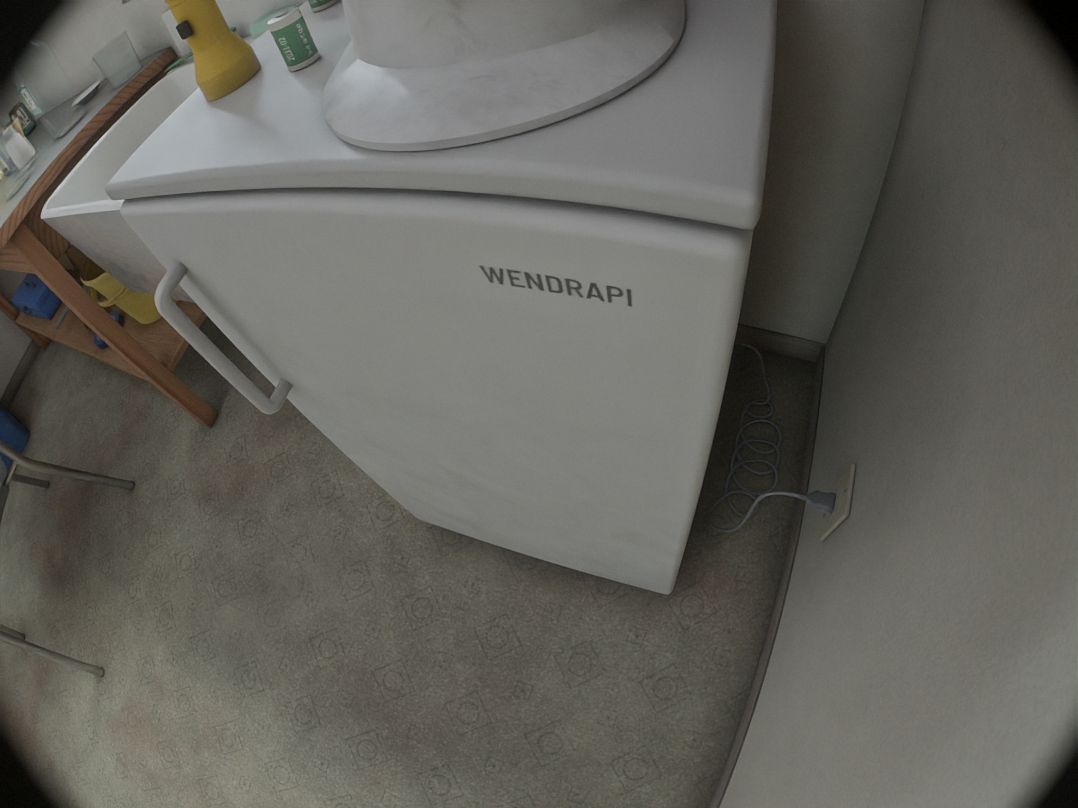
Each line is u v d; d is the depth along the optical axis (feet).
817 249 2.805
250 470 3.952
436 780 2.735
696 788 2.511
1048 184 0.698
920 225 1.618
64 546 3.923
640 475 1.514
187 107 1.196
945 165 1.342
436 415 1.639
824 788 1.173
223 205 1.007
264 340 1.601
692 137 0.708
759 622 2.914
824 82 1.925
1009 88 0.812
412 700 2.997
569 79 0.757
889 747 0.926
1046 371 0.719
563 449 1.534
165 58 2.638
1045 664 0.507
